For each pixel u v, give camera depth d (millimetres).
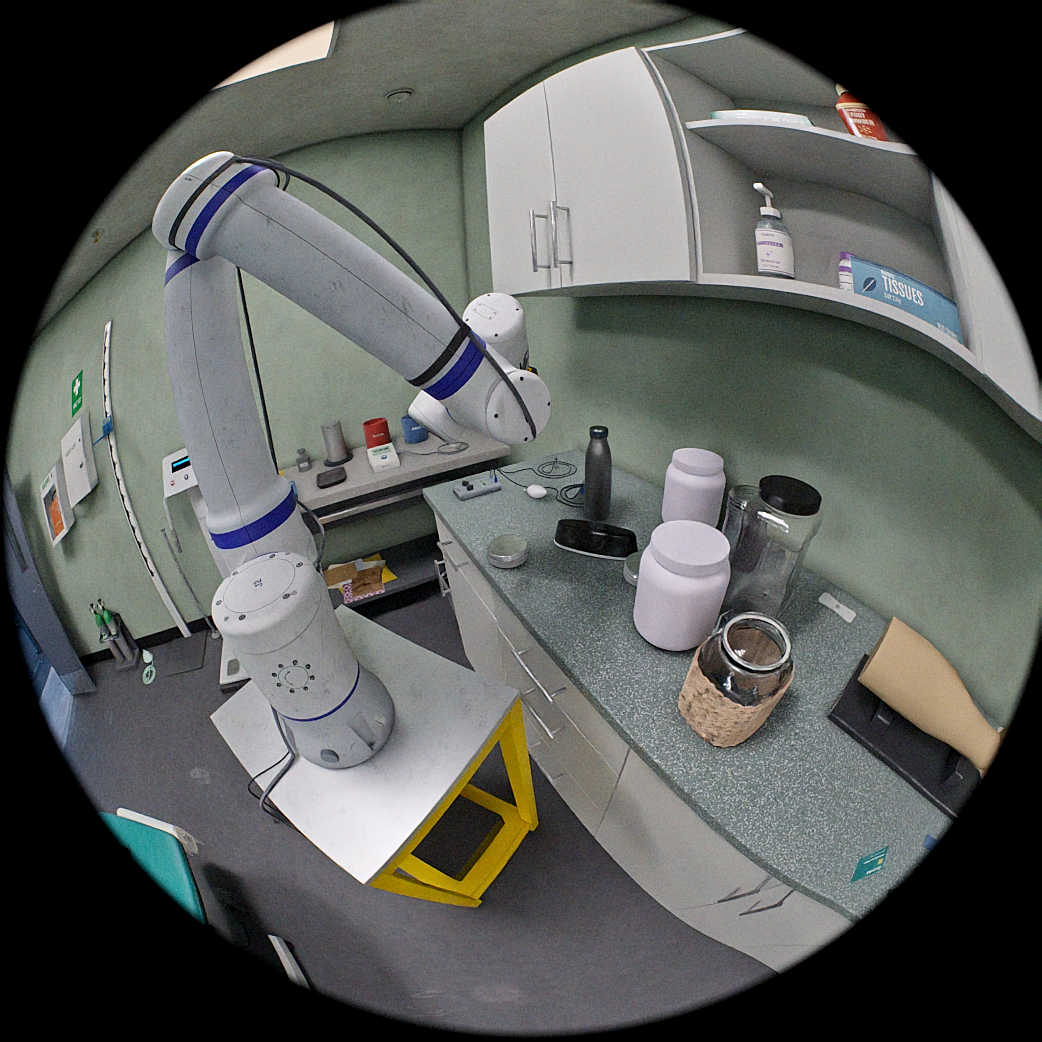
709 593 513
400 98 765
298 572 402
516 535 943
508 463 2056
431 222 1597
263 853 653
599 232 592
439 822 820
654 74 244
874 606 569
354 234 1437
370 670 612
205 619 1663
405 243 1592
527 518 1012
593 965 373
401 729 509
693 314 820
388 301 344
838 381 553
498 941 532
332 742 421
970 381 213
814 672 489
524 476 1249
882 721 312
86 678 674
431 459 1675
